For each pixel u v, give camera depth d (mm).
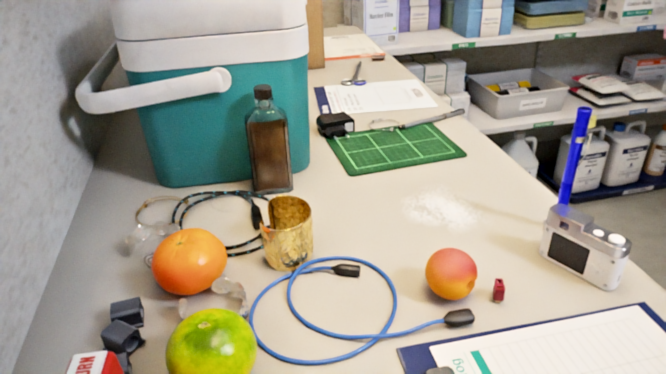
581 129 486
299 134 656
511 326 432
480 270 501
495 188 635
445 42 1621
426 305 462
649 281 479
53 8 647
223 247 486
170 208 620
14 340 423
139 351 425
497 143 2351
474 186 641
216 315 381
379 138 766
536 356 402
